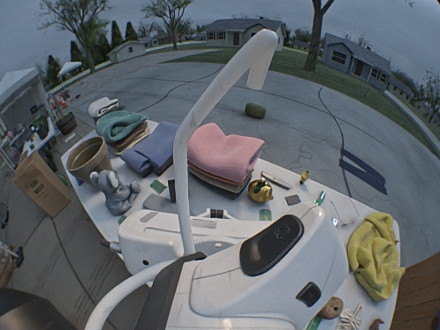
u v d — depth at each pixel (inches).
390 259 11.78
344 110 123.49
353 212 21.04
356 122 106.95
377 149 79.66
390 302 7.19
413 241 28.95
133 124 31.80
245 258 2.21
